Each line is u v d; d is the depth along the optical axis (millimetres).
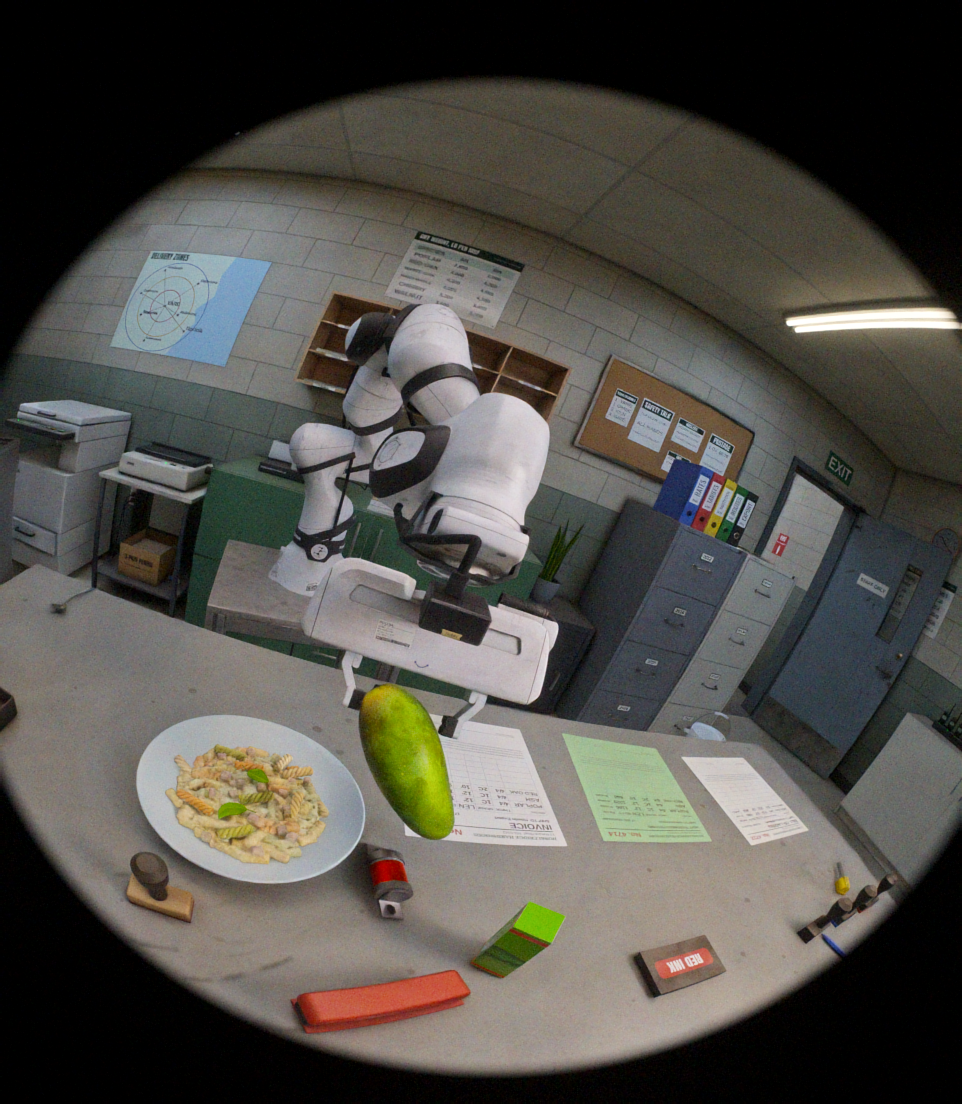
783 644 3569
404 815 326
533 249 2100
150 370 1986
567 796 662
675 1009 290
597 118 889
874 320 1300
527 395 2412
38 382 1773
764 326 2117
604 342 2358
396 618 371
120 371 1935
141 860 234
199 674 606
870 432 2680
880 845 1809
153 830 331
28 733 323
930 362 1304
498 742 748
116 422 1883
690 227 1460
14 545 1605
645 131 884
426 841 490
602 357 2390
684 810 697
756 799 782
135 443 2122
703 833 642
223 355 2055
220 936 258
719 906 473
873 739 2594
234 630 851
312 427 908
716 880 529
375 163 1541
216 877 321
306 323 2087
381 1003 225
